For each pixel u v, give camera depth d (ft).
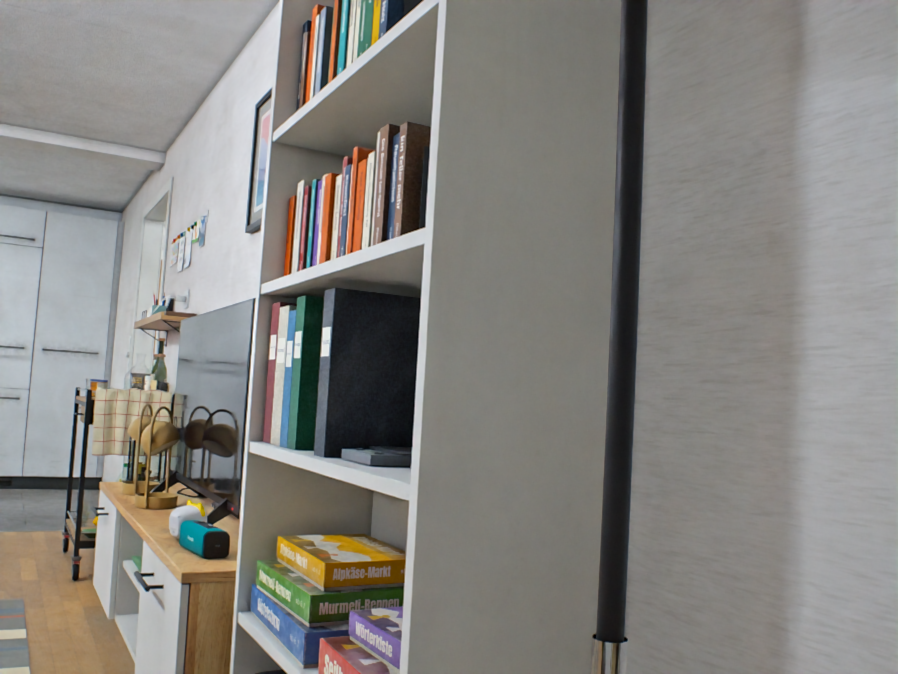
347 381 4.557
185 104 13.662
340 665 3.899
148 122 14.701
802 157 3.020
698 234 3.458
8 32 11.042
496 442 3.457
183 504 8.612
